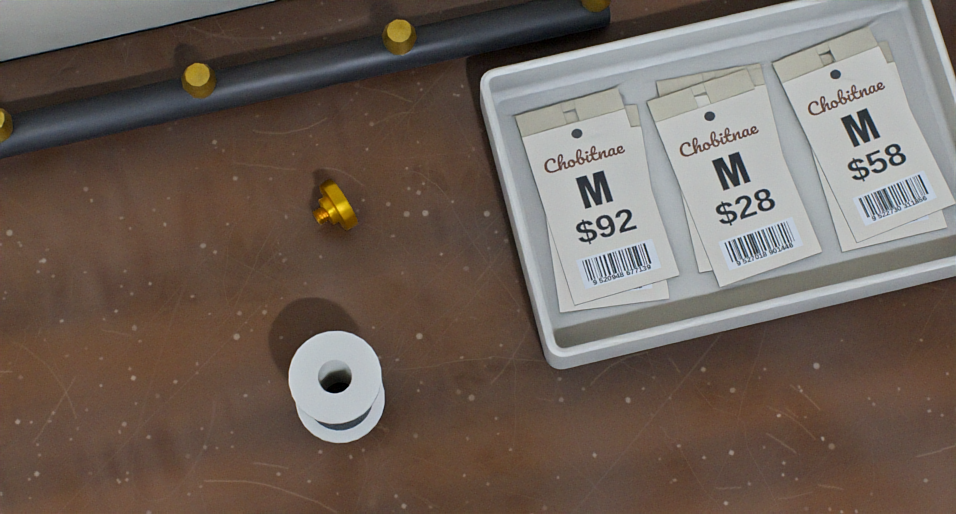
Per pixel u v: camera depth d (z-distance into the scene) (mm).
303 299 745
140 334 741
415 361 738
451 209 755
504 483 725
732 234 745
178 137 763
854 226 746
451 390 735
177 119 756
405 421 732
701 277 743
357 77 759
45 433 730
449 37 758
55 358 738
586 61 755
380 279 747
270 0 782
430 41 757
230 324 742
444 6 778
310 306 744
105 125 748
